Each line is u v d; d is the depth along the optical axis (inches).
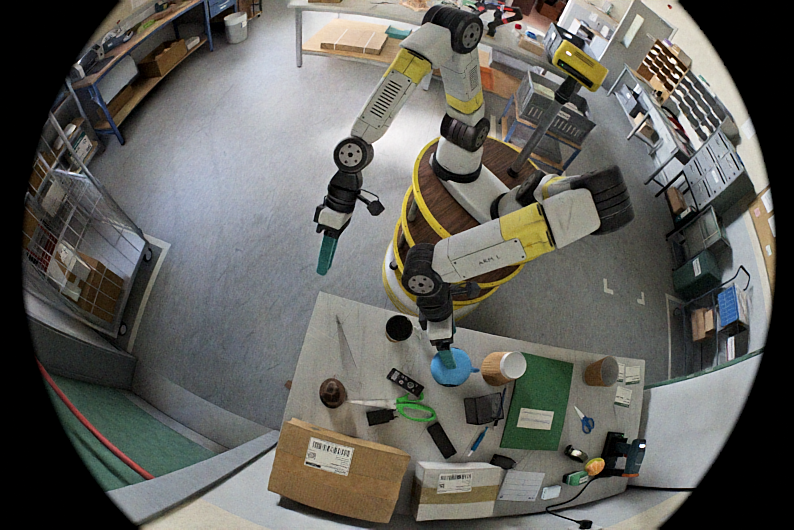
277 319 63.32
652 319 79.51
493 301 73.21
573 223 16.27
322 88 97.88
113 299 46.86
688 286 80.36
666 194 102.52
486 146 45.20
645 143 133.54
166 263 63.01
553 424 29.93
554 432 29.47
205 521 11.16
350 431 27.74
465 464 26.66
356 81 102.14
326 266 26.40
